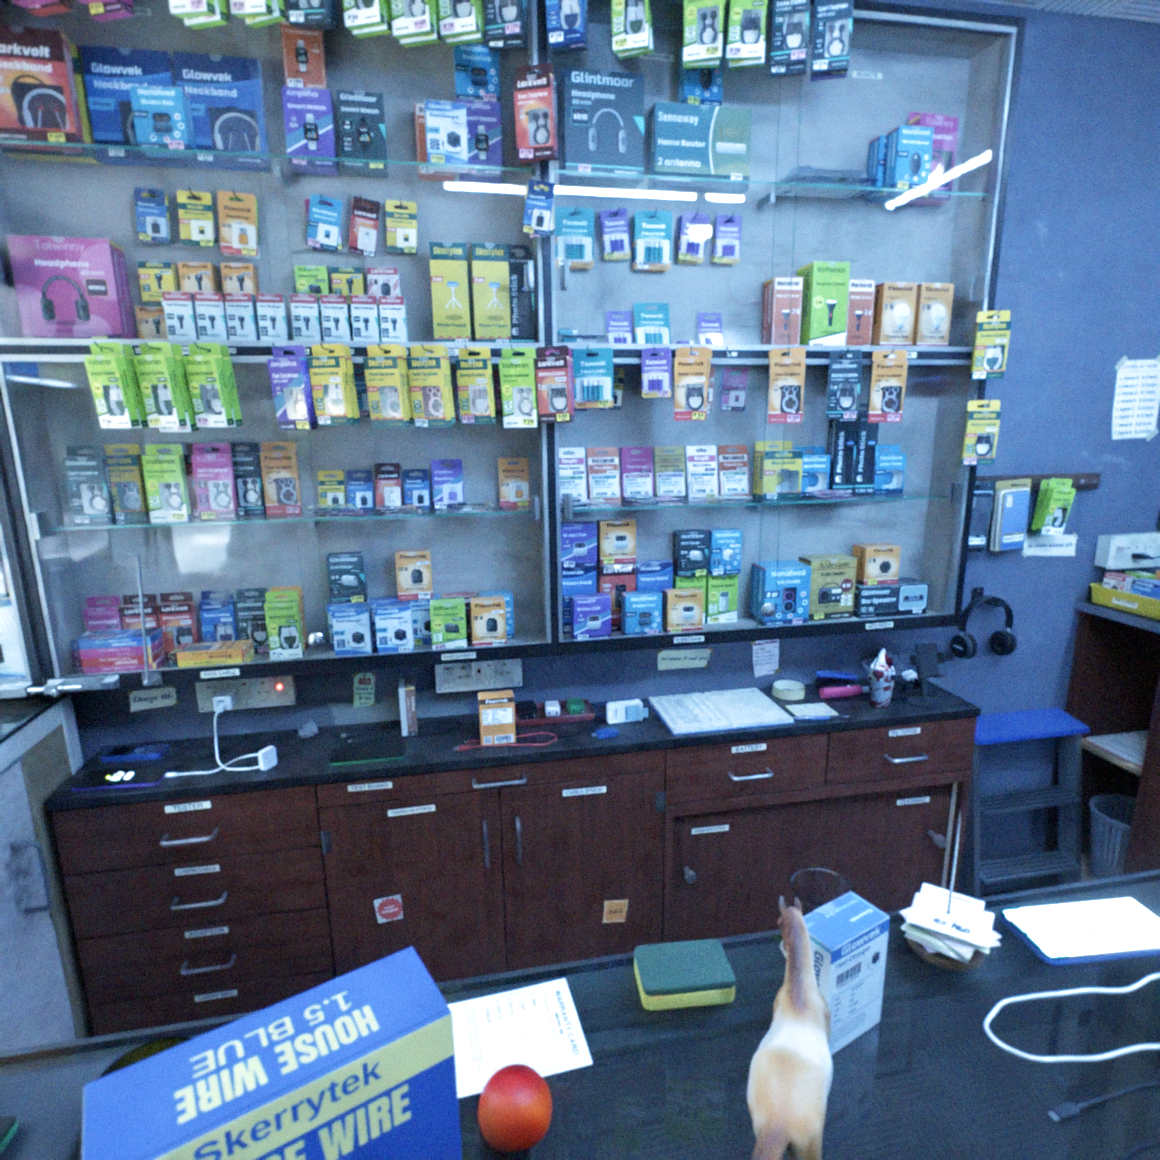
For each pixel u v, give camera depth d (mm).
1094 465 1995
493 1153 545
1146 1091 589
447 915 1624
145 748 1587
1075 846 2088
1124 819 2207
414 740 1641
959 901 765
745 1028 654
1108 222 1844
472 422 1468
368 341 1426
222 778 1475
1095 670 2125
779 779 1720
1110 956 727
